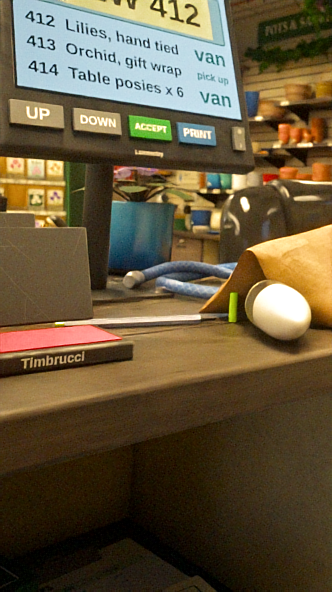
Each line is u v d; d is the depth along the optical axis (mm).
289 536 849
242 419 931
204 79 789
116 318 573
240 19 6233
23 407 354
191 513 995
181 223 6152
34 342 441
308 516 829
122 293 731
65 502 1036
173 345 513
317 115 5385
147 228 948
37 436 355
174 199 6735
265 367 472
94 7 708
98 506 1074
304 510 835
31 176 3274
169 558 990
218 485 956
